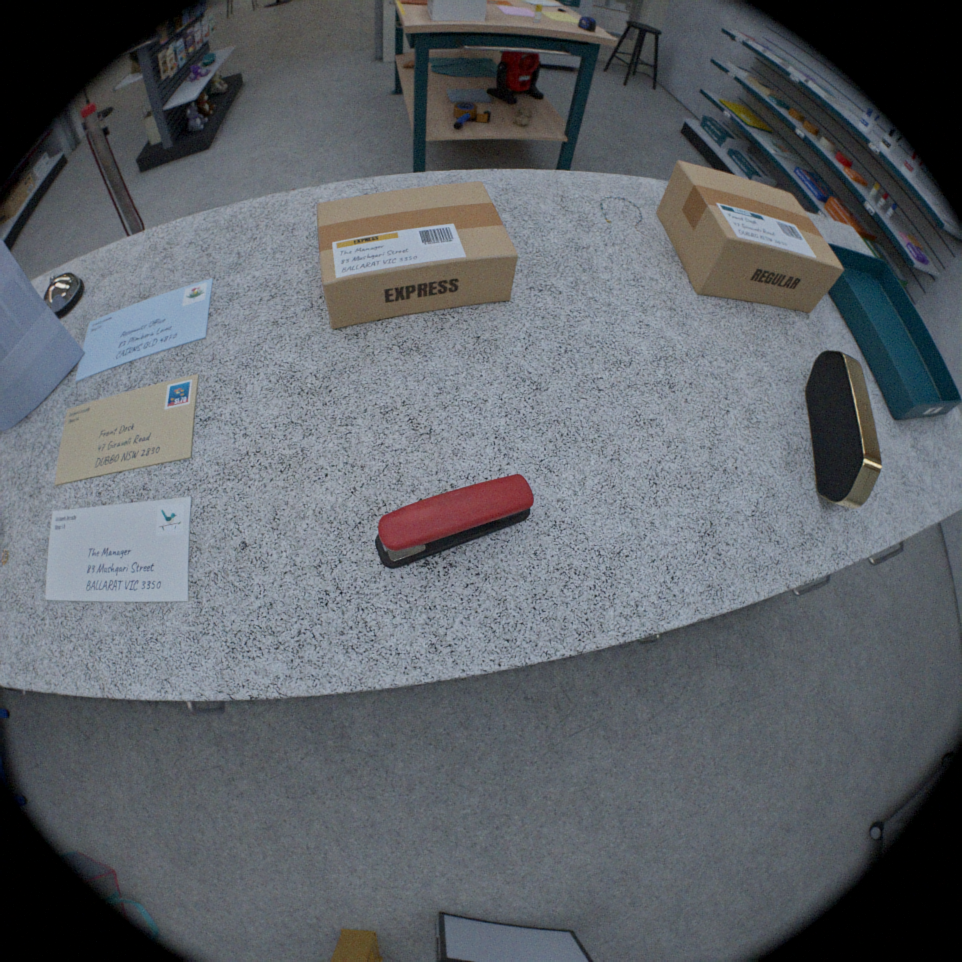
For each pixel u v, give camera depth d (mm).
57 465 471
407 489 497
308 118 2307
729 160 2249
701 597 476
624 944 965
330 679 424
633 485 516
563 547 487
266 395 526
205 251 612
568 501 505
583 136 2353
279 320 566
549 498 504
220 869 989
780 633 1380
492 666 440
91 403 505
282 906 967
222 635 428
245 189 1999
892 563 1500
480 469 511
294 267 601
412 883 1048
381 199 550
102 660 400
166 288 583
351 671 429
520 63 1736
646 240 672
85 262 608
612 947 962
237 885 975
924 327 642
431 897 1033
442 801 1156
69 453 478
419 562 472
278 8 3984
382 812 1130
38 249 1878
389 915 996
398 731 1224
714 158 2350
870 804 1115
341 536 475
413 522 424
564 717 1266
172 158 2133
